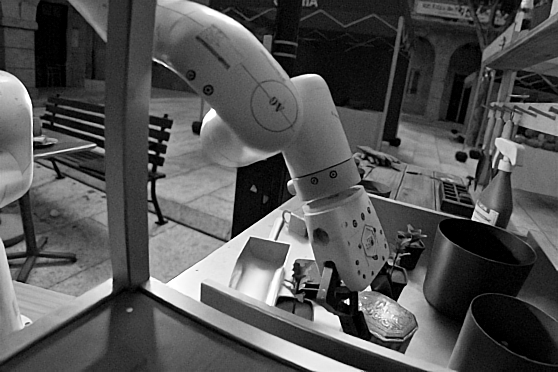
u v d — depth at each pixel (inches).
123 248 10.03
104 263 71.58
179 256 80.15
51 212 87.01
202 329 9.50
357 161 41.99
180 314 9.98
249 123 9.97
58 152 56.24
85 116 97.94
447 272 18.10
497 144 25.35
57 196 101.04
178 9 10.06
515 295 16.94
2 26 214.70
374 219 15.19
